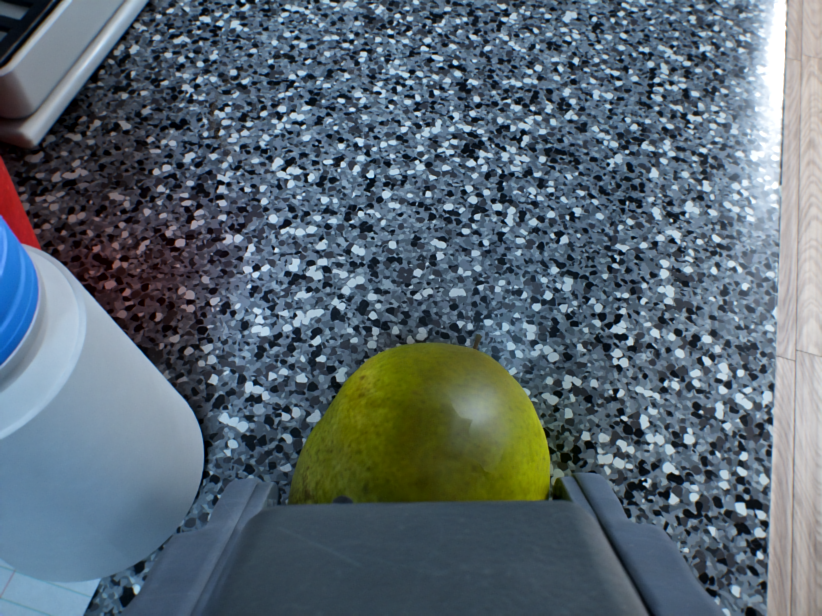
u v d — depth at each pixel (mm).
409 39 303
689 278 249
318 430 158
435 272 244
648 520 206
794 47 1628
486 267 247
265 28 301
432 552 54
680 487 211
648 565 115
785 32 320
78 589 187
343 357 226
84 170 258
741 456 217
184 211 251
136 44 292
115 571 186
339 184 261
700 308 243
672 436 219
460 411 141
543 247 252
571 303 241
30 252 141
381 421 142
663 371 230
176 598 108
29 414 125
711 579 198
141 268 238
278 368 223
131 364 156
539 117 284
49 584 187
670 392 227
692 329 239
